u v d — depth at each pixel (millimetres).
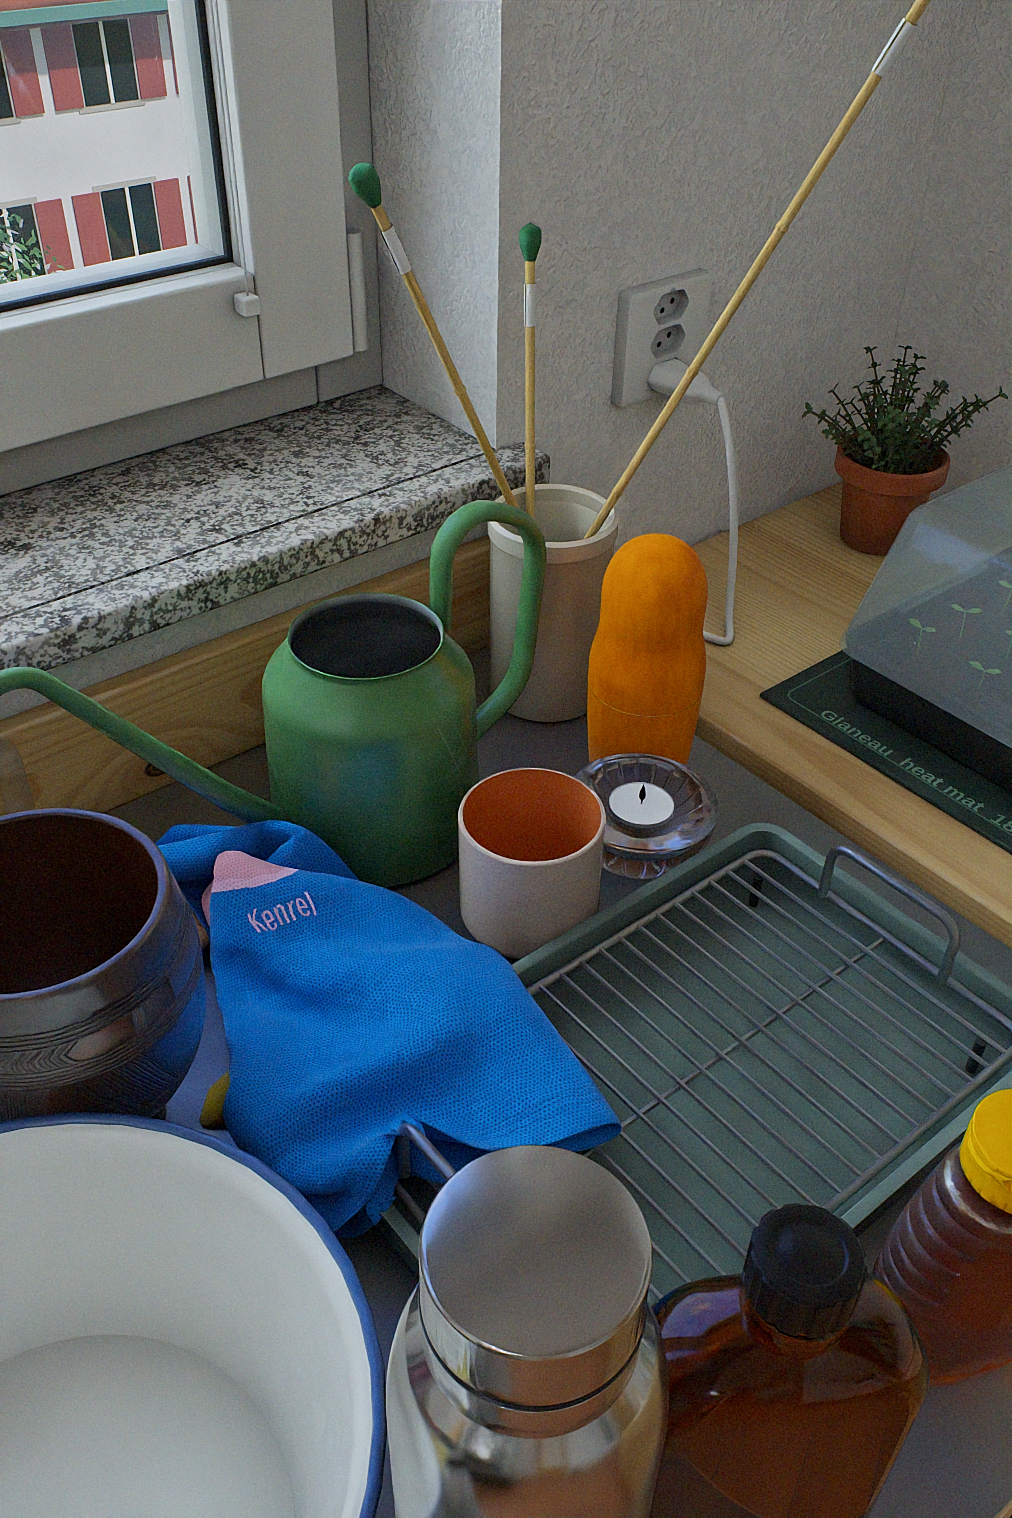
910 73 976
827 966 716
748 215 942
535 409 904
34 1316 536
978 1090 653
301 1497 486
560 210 829
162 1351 542
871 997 699
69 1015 499
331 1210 579
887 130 992
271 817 740
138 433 869
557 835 754
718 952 723
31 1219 519
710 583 1039
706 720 899
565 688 873
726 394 1028
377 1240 587
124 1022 515
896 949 711
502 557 826
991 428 1096
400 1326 316
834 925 704
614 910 703
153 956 521
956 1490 507
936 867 784
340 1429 445
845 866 784
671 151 864
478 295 847
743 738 881
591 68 790
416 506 836
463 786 755
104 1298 539
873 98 964
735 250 951
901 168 1025
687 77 841
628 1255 282
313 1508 464
